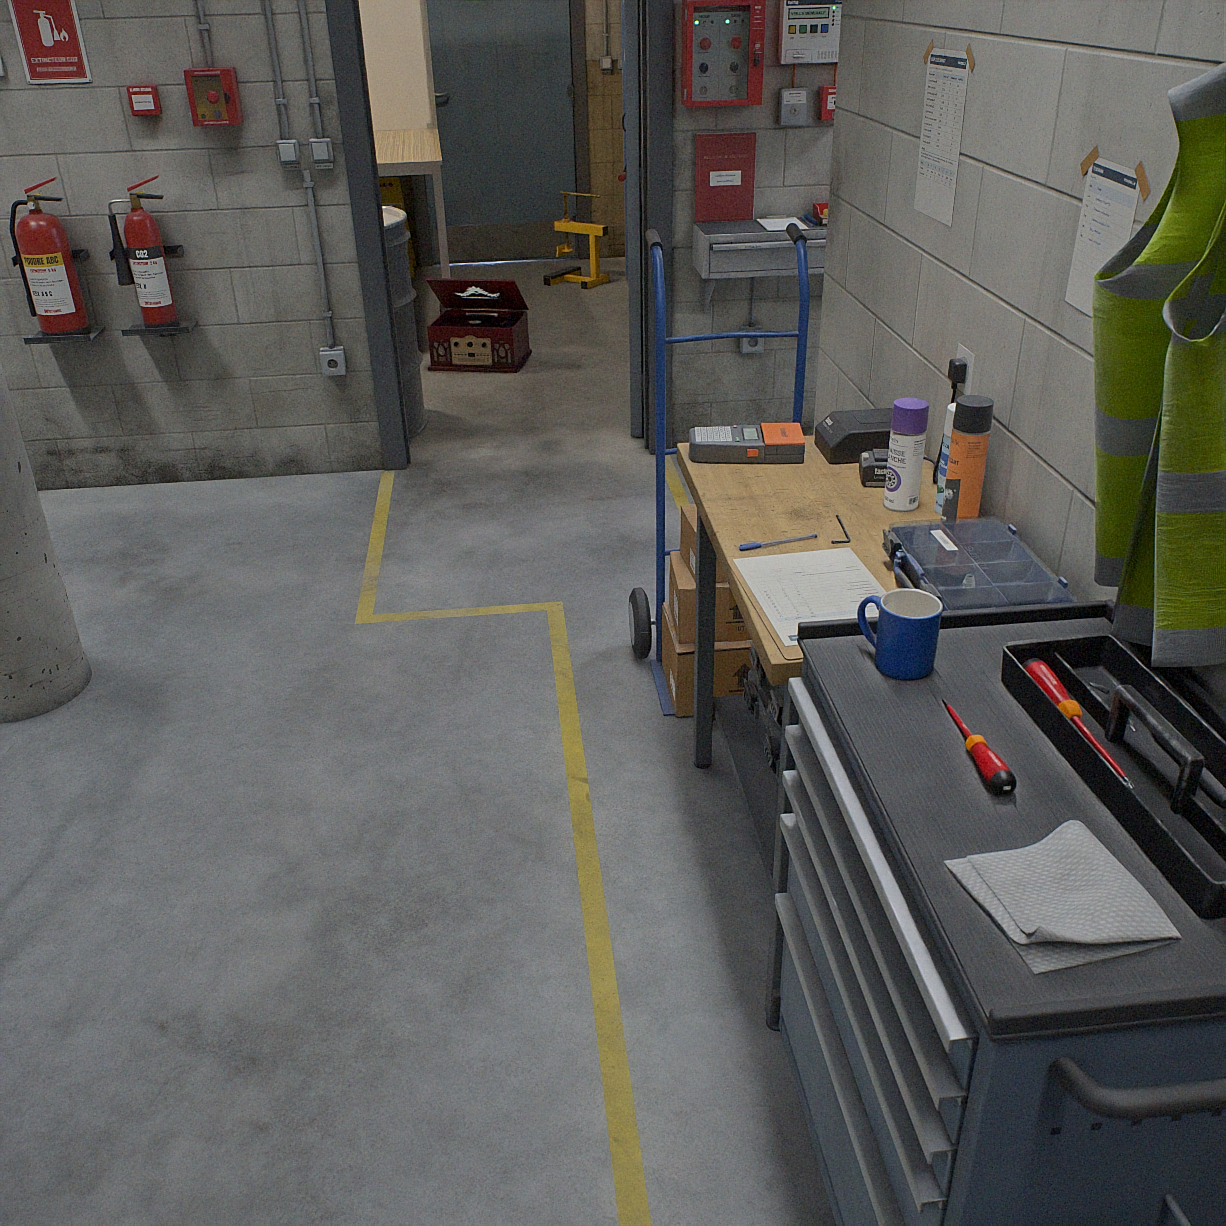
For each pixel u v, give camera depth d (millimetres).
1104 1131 1103
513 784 2779
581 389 5350
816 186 4195
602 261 7641
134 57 3766
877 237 2597
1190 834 1223
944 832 1240
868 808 1351
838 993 1536
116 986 2251
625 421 4964
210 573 3791
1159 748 1355
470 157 7337
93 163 3904
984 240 2035
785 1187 1852
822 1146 1691
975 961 1080
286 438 4439
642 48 3959
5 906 2451
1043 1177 1129
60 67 3753
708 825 2632
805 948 1692
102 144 3879
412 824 2658
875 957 1277
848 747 1390
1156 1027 1037
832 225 2932
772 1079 2031
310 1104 2007
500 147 7328
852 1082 1489
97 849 2605
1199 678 1483
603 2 6976
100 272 4075
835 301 2953
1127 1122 1100
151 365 4251
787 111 4013
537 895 2446
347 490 4371
